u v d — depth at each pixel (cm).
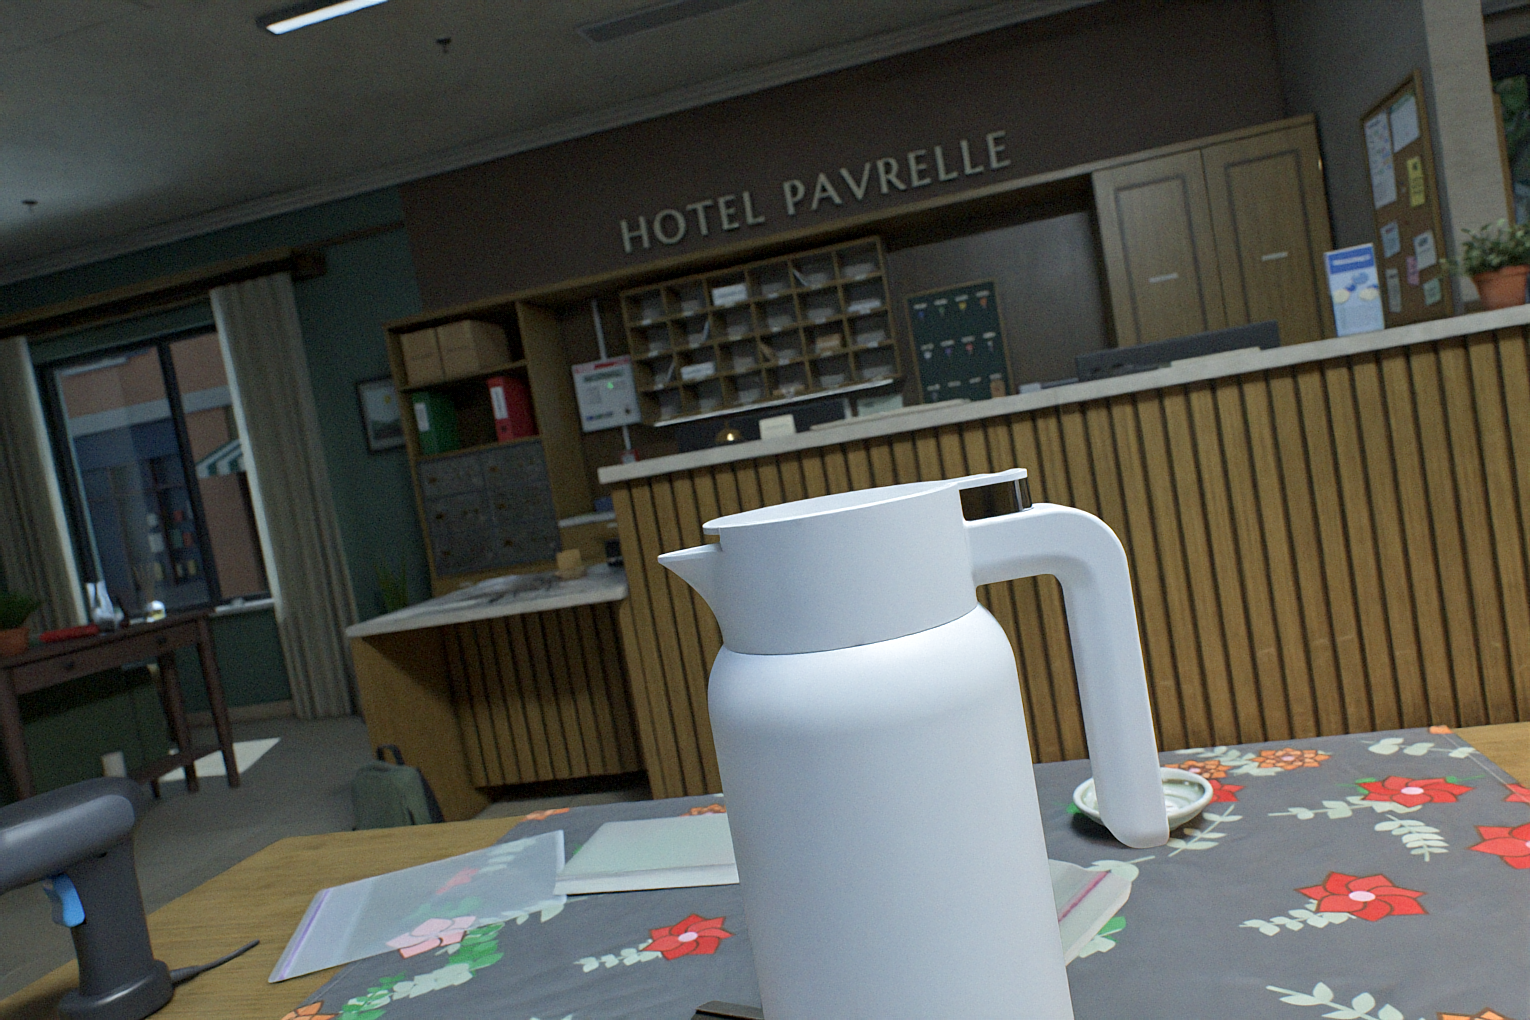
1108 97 468.7
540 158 531.0
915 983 36.1
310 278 566.8
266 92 428.3
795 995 38.0
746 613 38.1
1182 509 254.6
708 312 490.5
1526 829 62.9
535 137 525.9
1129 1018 51.0
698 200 514.9
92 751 418.7
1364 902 57.8
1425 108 311.3
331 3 358.5
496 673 342.2
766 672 37.3
